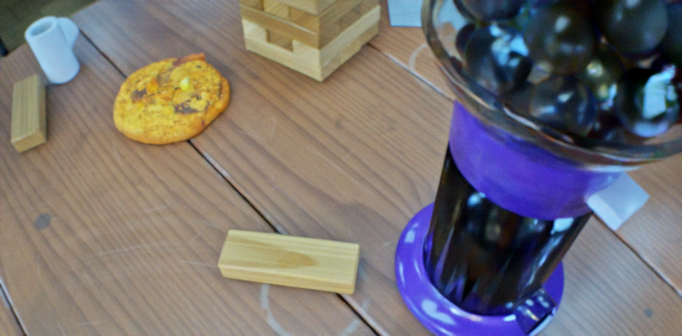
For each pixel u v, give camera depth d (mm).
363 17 357
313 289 297
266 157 338
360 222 314
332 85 366
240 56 384
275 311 292
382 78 368
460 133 185
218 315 292
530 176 169
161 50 394
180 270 305
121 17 421
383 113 352
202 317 291
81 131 359
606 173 163
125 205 327
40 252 314
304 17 321
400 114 351
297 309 292
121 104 351
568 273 296
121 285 302
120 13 424
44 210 329
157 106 344
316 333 285
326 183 327
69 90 380
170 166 339
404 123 348
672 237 305
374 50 382
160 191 330
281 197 324
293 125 350
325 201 322
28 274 308
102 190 333
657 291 289
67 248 315
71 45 373
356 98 359
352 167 332
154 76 360
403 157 335
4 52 1556
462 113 178
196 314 292
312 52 344
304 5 310
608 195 174
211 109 349
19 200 334
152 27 410
